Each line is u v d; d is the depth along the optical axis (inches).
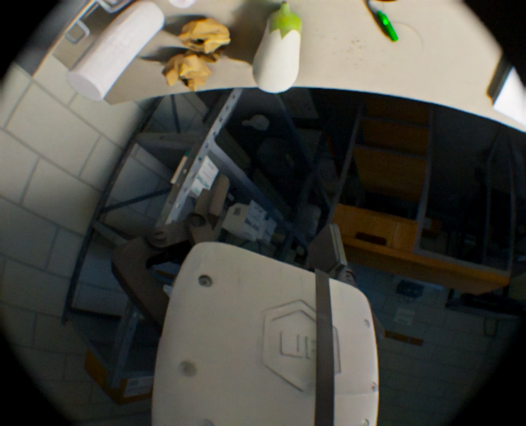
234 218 46.86
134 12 12.59
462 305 49.81
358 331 4.25
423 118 52.52
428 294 91.90
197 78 19.15
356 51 13.05
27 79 20.22
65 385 30.85
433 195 86.76
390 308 97.37
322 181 106.70
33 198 26.31
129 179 41.65
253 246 84.69
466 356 71.32
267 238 55.66
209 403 2.42
